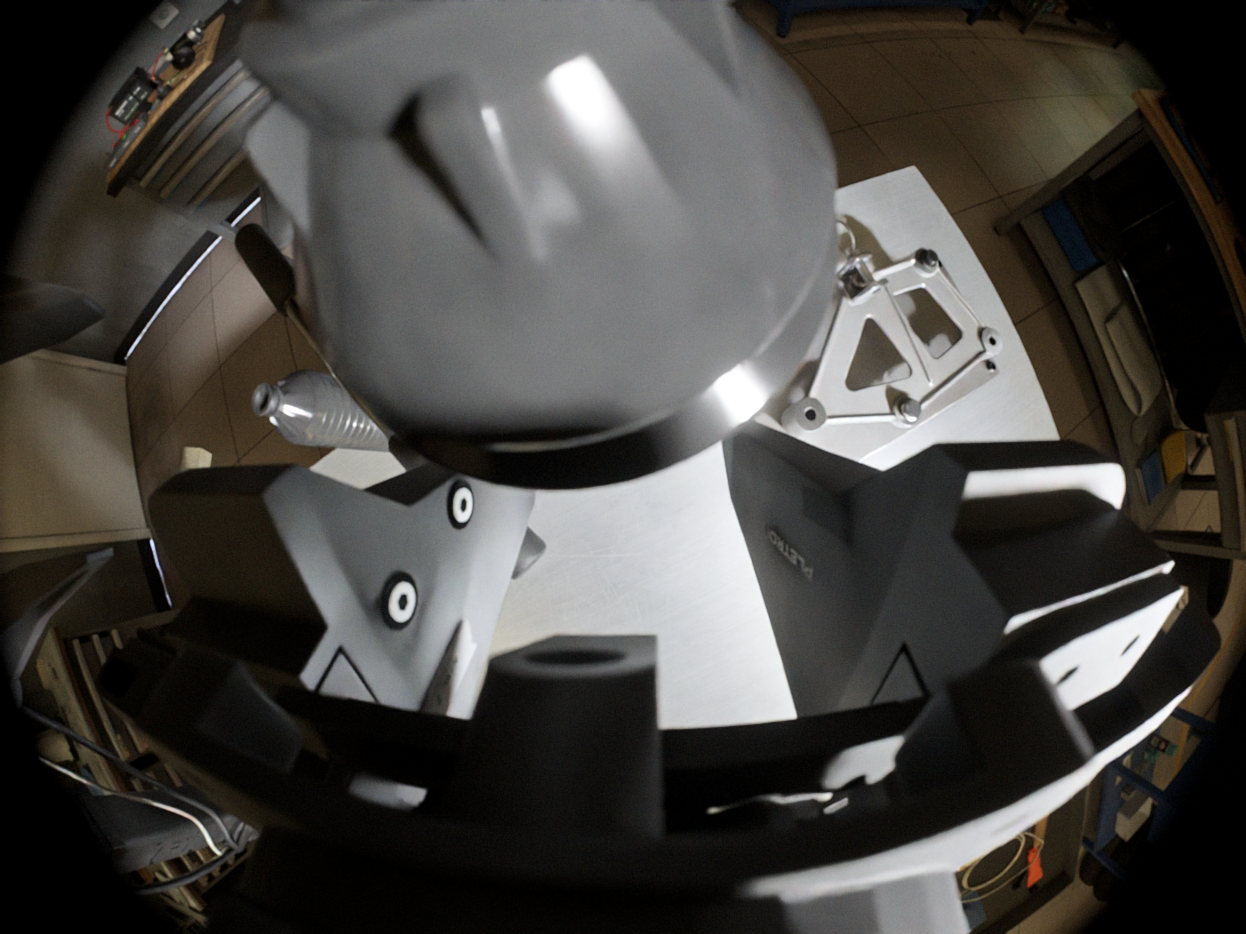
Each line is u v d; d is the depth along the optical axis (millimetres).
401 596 56
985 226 1195
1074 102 1132
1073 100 1133
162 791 176
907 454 352
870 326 348
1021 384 342
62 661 524
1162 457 917
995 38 1184
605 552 370
